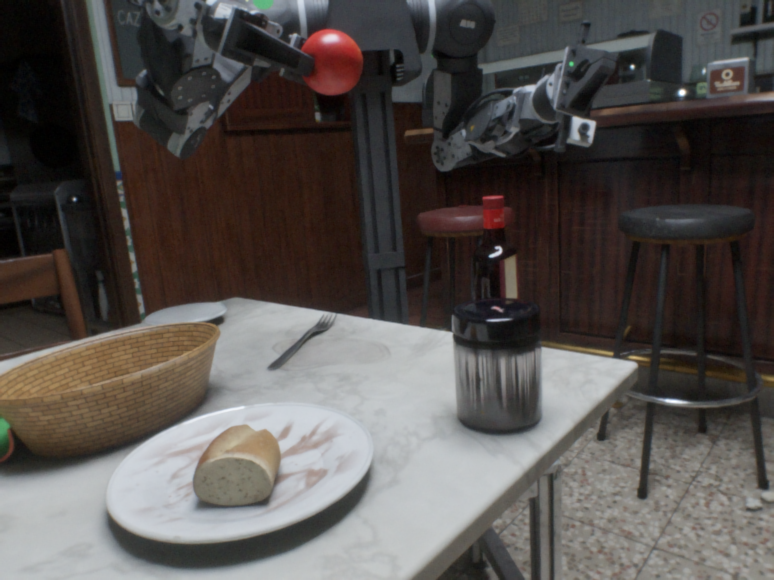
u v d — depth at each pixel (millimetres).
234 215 3078
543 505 933
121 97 2578
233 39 535
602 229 2198
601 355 2131
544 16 4348
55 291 1204
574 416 491
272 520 353
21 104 4489
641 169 2059
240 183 3089
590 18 4144
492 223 570
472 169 2508
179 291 2878
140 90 732
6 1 4326
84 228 3078
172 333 634
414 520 370
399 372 623
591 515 1537
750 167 1841
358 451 428
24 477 462
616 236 2170
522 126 874
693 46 3766
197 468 383
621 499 1594
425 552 339
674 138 1960
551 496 939
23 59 4908
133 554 357
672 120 1777
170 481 427
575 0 4173
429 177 4317
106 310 3197
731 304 1965
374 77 911
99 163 2525
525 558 1398
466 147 973
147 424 512
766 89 3245
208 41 610
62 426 469
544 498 930
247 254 3163
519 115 847
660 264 1520
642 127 2018
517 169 2371
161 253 2788
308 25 861
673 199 2012
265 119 3135
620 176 2112
